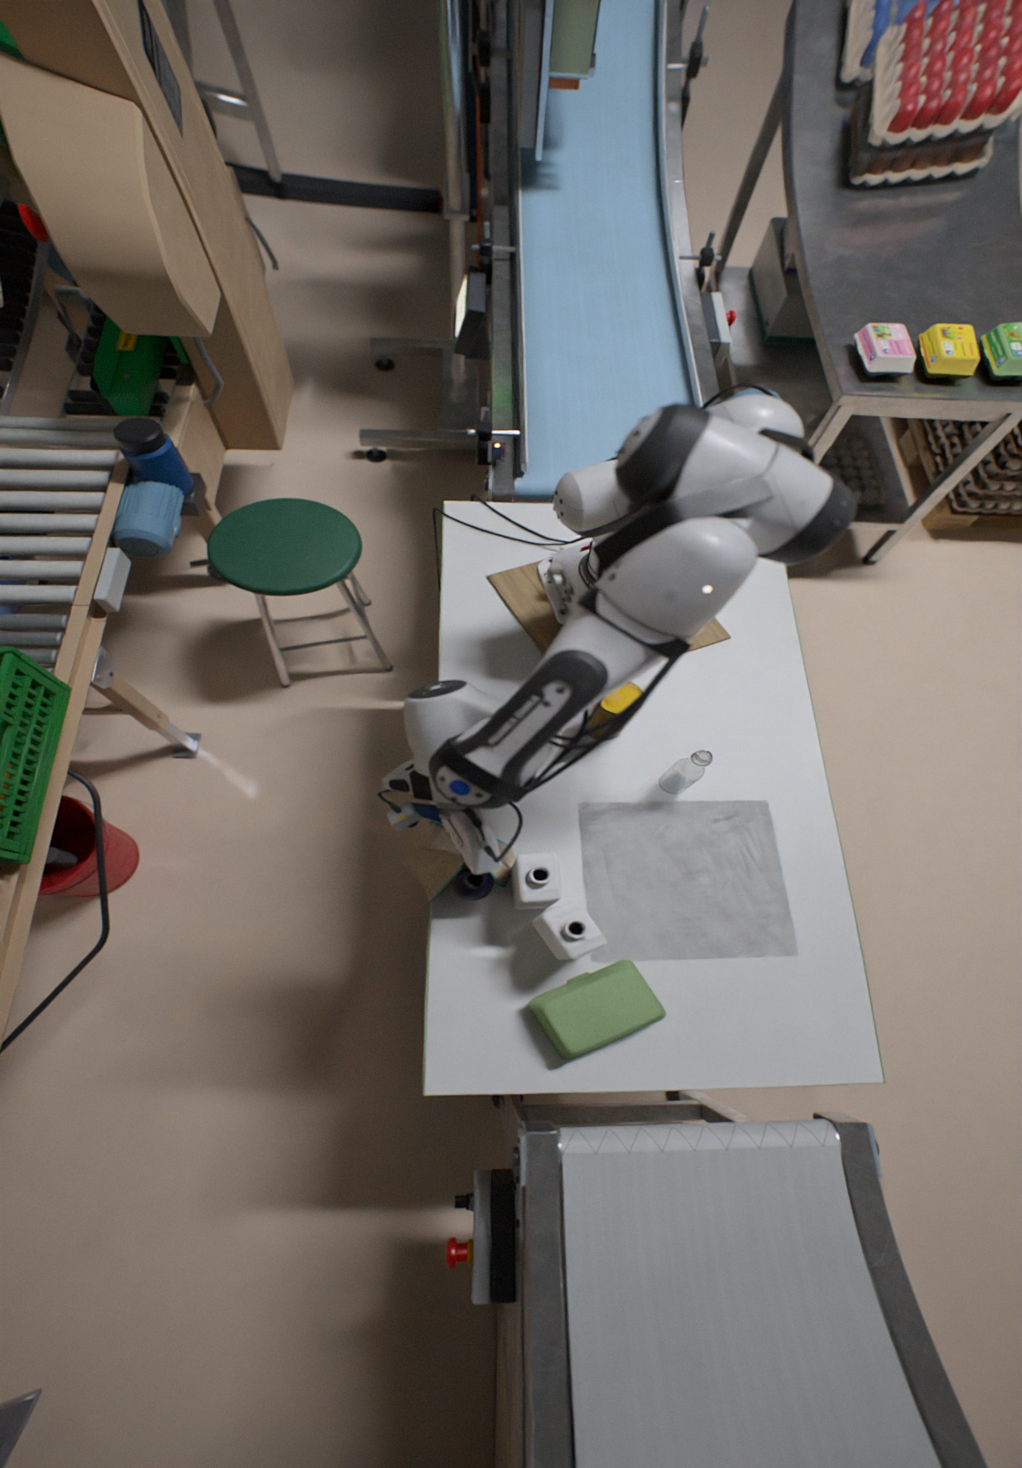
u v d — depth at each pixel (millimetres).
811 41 2128
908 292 1820
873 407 1742
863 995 1058
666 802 1165
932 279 1841
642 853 1127
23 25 1224
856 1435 855
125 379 1585
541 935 1051
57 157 1209
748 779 1190
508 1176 1088
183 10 2306
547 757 844
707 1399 850
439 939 1058
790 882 1123
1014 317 1794
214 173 1489
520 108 1612
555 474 1413
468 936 1062
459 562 1339
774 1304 879
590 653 682
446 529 1368
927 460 2496
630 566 655
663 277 1688
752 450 637
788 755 1213
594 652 682
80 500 1560
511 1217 1042
